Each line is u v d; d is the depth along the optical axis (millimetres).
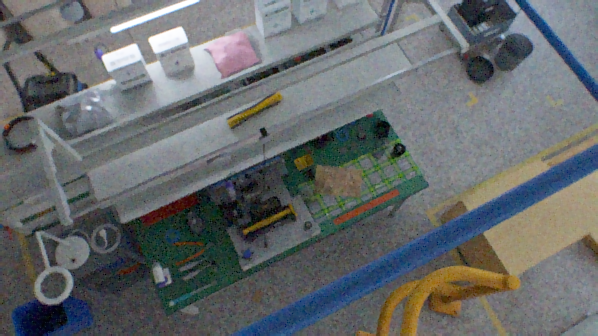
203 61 2282
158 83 2228
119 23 1920
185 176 2350
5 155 2068
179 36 2094
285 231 2608
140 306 3265
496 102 3971
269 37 2347
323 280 3368
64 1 1922
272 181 2718
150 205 2288
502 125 3889
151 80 2212
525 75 4084
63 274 2115
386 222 3545
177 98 2200
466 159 3761
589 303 3355
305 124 2479
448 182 3682
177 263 2605
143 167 2064
